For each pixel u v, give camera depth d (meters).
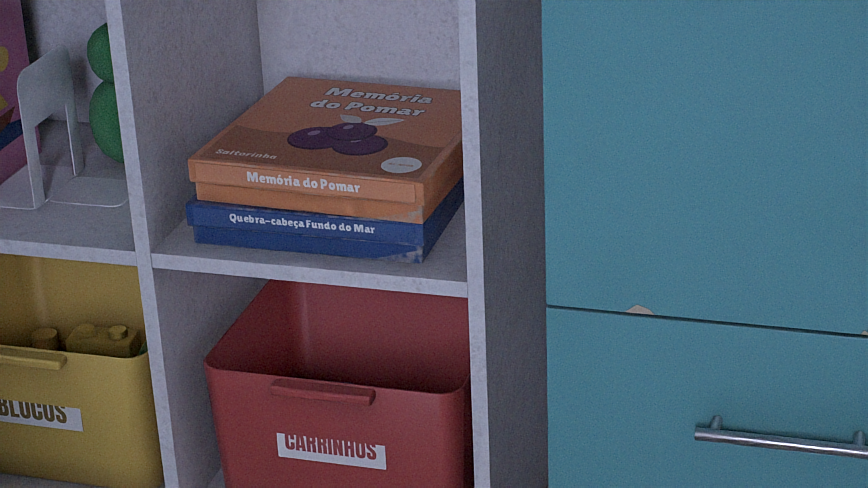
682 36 1.449
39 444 2.100
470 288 1.794
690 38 1.448
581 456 1.653
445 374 2.223
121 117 1.825
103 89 2.074
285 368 2.235
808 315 1.524
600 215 1.540
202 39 1.973
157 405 1.974
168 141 1.909
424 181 1.785
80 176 2.093
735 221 1.506
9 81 2.080
